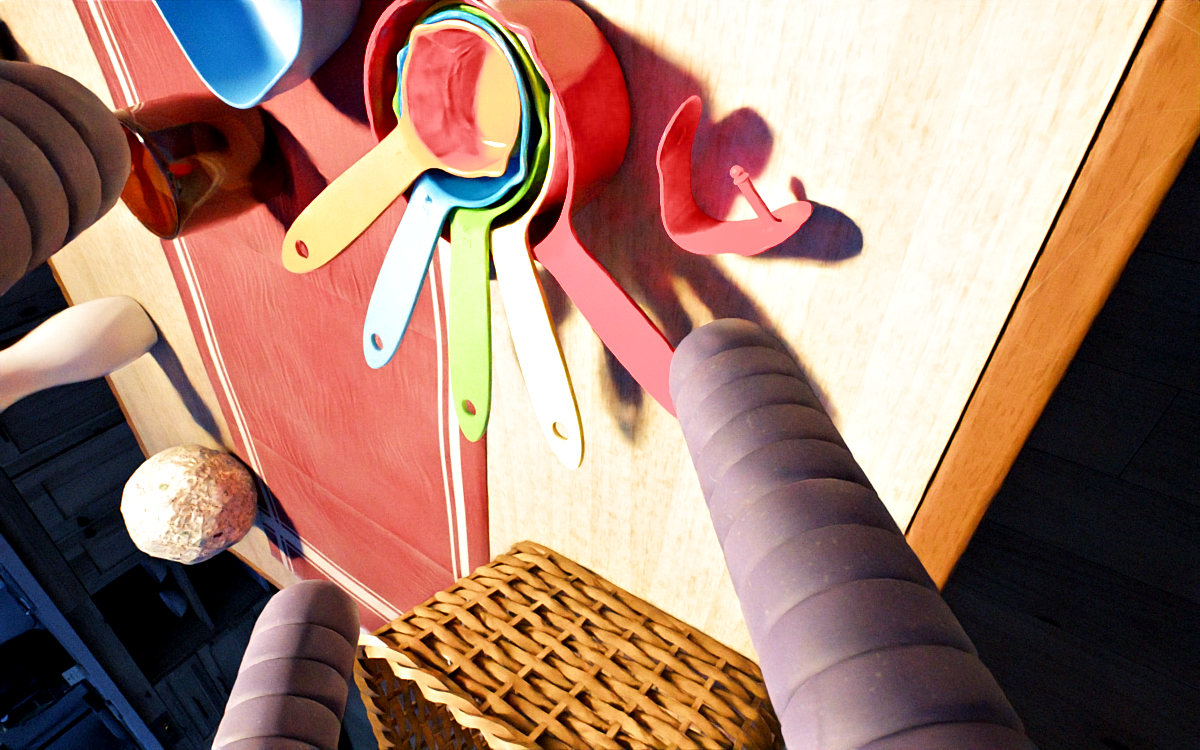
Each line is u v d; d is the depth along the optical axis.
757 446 0.071
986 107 0.187
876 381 0.246
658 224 0.265
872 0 0.189
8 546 2.224
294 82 0.299
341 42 0.285
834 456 0.069
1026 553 1.078
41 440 2.234
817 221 0.229
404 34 0.240
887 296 0.228
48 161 0.060
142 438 0.845
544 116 0.216
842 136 0.211
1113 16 0.163
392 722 0.439
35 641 2.746
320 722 0.099
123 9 0.398
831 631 0.053
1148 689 1.076
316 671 0.103
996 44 0.179
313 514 0.637
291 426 0.563
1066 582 1.064
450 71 0.248
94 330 0.585
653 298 0.284
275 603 0.112
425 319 0.382
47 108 0.062
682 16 0.220
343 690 0.106
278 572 0.802
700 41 0.221
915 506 0.263
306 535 0.677
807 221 0.231
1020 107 0.182
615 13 0.233
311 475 0.591
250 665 0.104
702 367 0.085
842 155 0.214
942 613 0.054
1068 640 1.113
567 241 0.233
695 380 0.085
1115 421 0.909
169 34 0.384
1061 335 0.204
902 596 0.054
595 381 0.330
